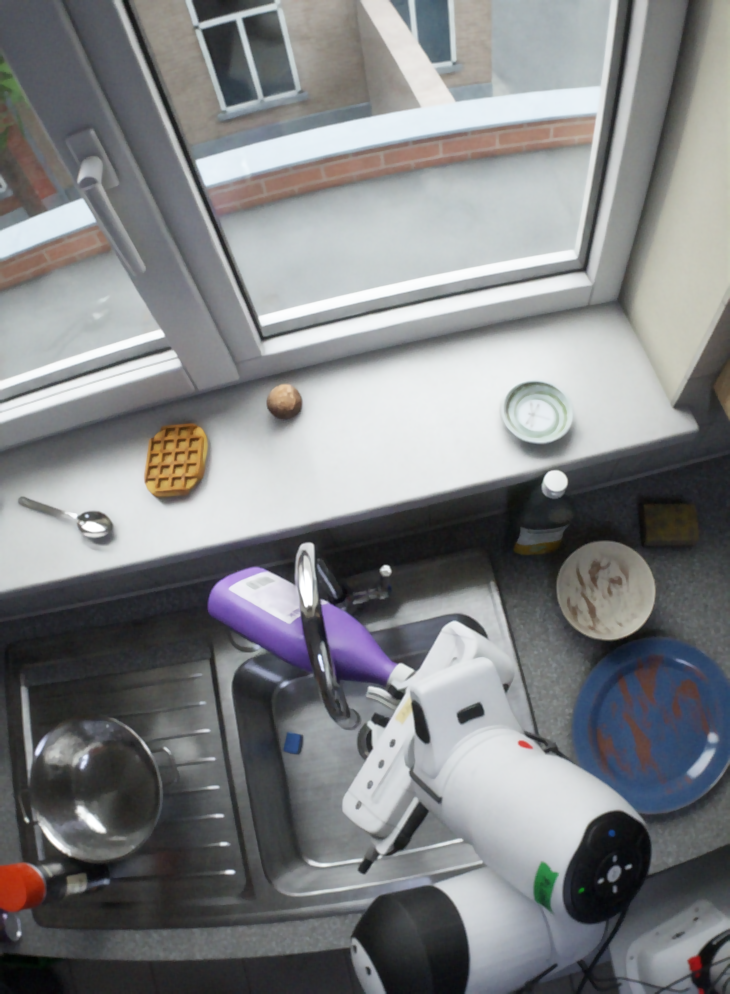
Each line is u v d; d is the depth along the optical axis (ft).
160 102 1.677
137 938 2.573
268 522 2.669
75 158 1.615
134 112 1.629
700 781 2.537
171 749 3.009
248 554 3.183
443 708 1.398
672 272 2.316
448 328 2.907
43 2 1.178
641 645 2.858
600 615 2.995
